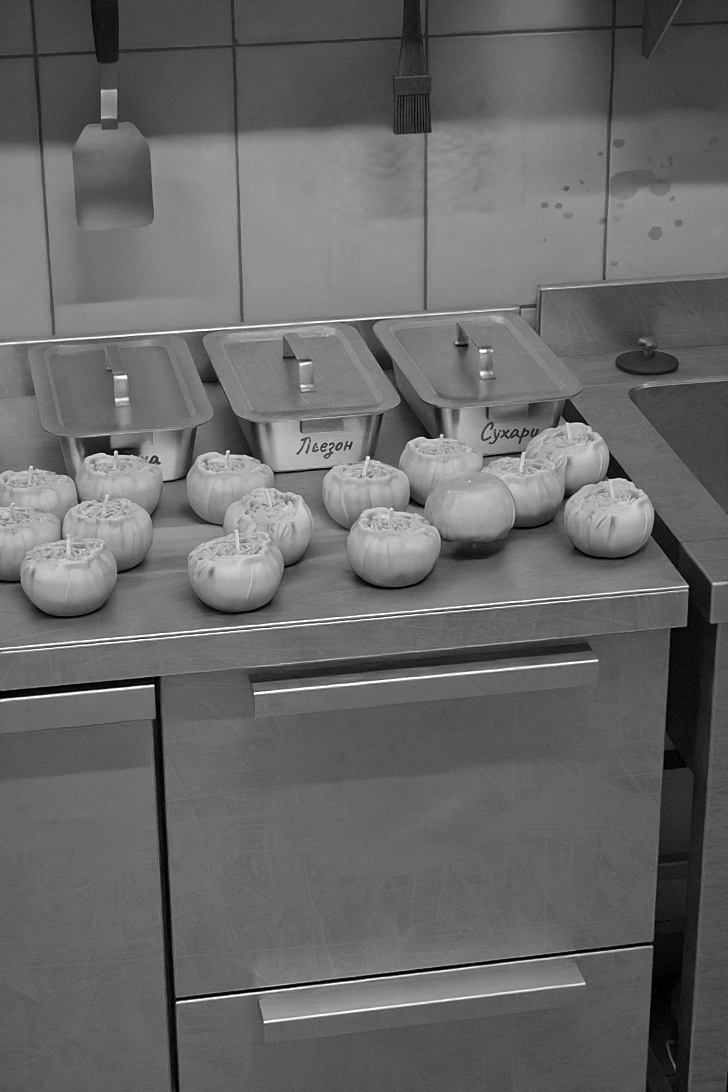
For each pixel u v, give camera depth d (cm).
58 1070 208.9
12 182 234.6
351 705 195.3
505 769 204.9
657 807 209.7
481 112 241.0
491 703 201.8
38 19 228.5
